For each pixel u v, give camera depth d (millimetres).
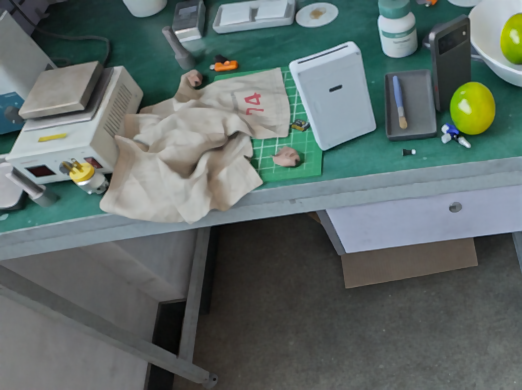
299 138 596
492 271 1436
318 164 574
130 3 733
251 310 1403
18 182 523
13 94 571
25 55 575
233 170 554
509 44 584
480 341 1333
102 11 782
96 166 557
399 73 638
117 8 782
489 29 633
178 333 1364
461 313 1375
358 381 1290
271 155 574
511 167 589
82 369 975
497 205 674
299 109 622
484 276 1429
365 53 678
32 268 869
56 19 782
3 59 537
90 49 726
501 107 614
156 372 1230
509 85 634
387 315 1380
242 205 584
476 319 1364
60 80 554
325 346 1341
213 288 1443
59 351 916
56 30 764
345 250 735
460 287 1414
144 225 590
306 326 1372
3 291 677
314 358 1325
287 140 595
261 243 1515
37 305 735
